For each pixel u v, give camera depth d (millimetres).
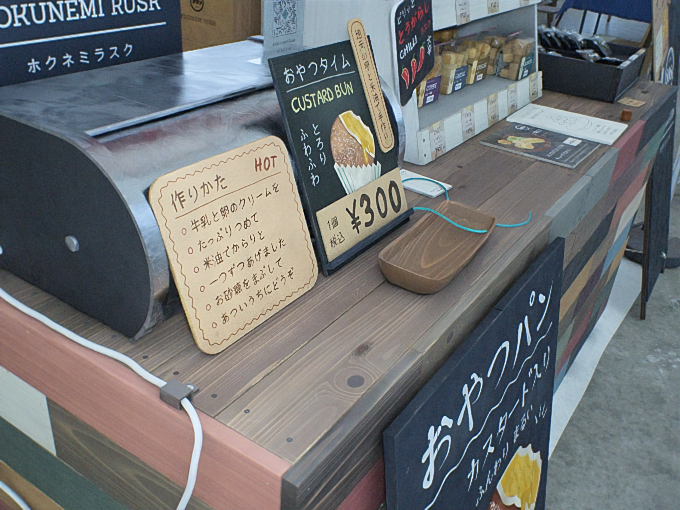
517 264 867
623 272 2425
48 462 748
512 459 958
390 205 867
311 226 828
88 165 563
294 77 721
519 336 878
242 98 731
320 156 755
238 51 894
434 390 662
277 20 824
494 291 811
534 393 997
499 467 908
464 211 898
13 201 655
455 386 709
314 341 658
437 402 674
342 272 779
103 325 655
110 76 741
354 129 809
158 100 678
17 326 661
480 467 835
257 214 672
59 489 760
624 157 1347
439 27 1091
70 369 633
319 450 532
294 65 721
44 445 736
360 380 611
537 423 1046
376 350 653
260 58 869
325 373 616
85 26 775
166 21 872
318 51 755
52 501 783
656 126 1616
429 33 964
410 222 910
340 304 719
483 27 1550
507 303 814
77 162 570
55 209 618
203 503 586
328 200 765
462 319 732
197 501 591
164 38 878
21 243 678
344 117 793
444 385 682
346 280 764
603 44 1708
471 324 771
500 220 938
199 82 748
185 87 726
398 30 873
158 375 596
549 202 1007
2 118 609
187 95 701
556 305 1015
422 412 645
